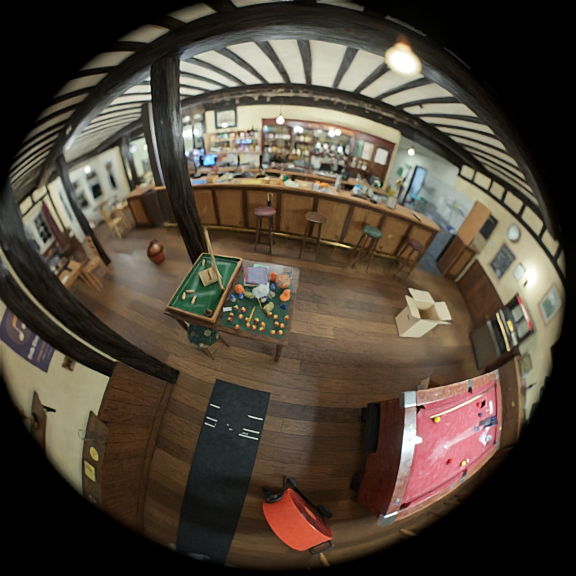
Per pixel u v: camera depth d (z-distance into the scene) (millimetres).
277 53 645
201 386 1484
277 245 3081
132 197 2836
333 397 1472
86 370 480
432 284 2648
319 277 2597
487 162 873
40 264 225
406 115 1444
